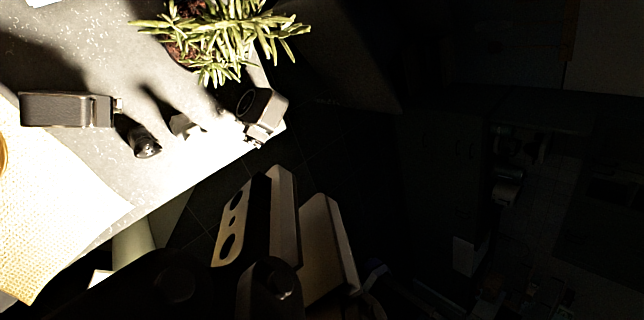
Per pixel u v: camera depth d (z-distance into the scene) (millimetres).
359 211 2464
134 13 371
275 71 1530
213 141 512
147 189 452
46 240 361
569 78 1618
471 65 2077
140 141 349
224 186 1501
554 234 2302
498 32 1794
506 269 3018
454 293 3124
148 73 408
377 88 1170
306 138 1818
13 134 307
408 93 2327
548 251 2445
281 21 254
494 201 2111
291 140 1738
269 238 60
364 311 59
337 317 60
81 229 393
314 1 896
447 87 2213
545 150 1569
